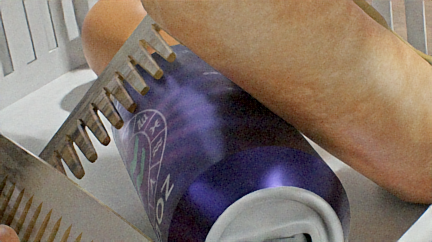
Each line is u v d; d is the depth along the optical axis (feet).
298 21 1.094
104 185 1.505
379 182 1.275
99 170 1.549
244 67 1.120
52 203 1.284
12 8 1.789
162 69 1.335
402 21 5.388
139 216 1.413
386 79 1.164
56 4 1.868
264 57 1.104
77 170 1.322
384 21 1.244
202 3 1.079
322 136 1.200
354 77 1.142
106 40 1.694
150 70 1.321
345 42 1.133
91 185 1.511
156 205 1.159
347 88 1.144
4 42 1.946
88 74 1.889
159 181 1.162
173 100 1.251
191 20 1.096
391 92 1.171
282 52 1.101
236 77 1.147
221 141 1.124
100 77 1.425
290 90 1.138
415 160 1.235
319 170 1.113
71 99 1.799
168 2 1.098
